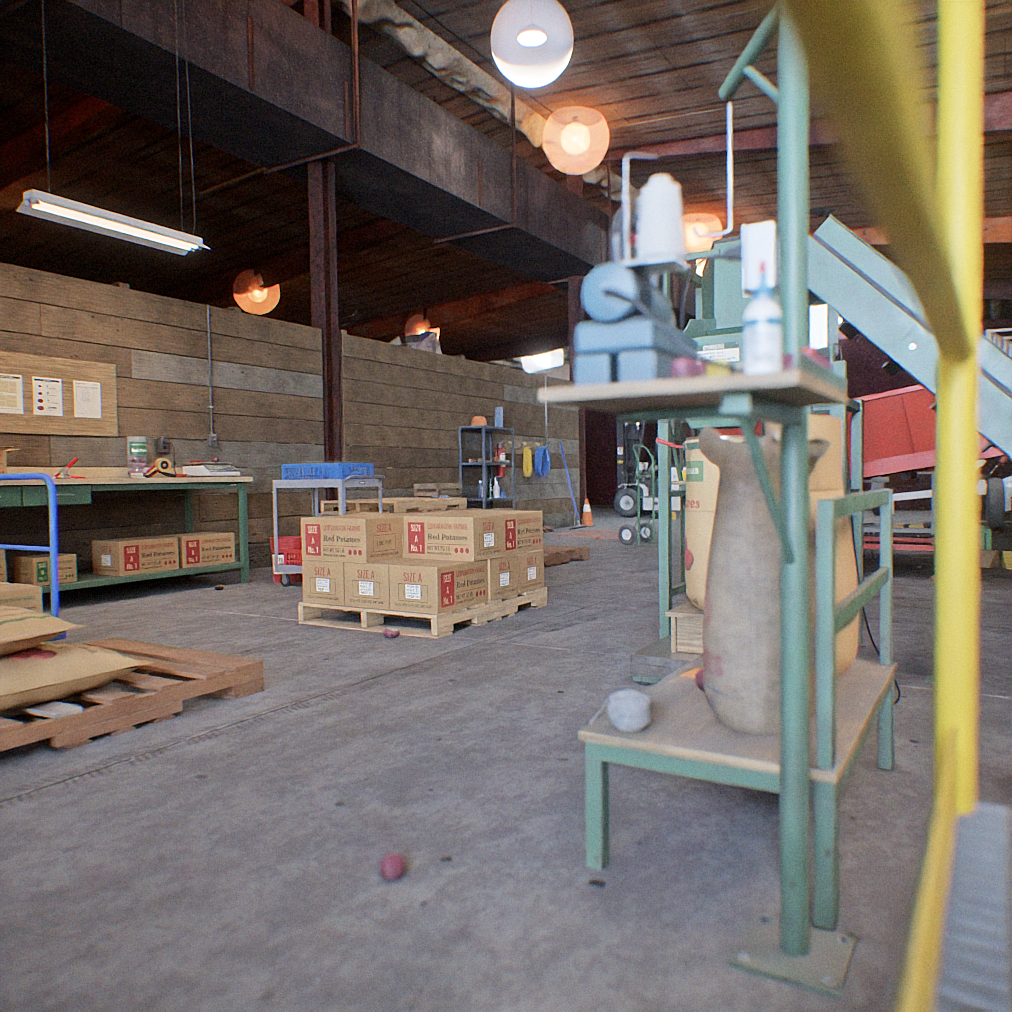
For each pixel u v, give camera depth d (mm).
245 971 1405
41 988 1366
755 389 1071
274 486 6424
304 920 1565
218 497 7443
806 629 1394
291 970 1406
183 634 4510
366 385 9177
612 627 4535
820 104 271
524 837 1912
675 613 3287
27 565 5387
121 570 5900
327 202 8756
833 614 1492
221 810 2094
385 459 9467
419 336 18130
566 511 13441
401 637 4336
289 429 8187
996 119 10674
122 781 2307
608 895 1642
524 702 3054
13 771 2399
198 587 6497
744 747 1628
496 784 2244
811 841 1869
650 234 1134
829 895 1504
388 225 15942
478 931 1519
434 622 4293
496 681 3374
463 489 10856
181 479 6174
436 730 2731
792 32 225
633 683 3309
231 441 7734
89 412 6365
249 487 7753
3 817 2069
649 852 1826
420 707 3007
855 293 3408
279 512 8076
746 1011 1282
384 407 9447
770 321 1049
